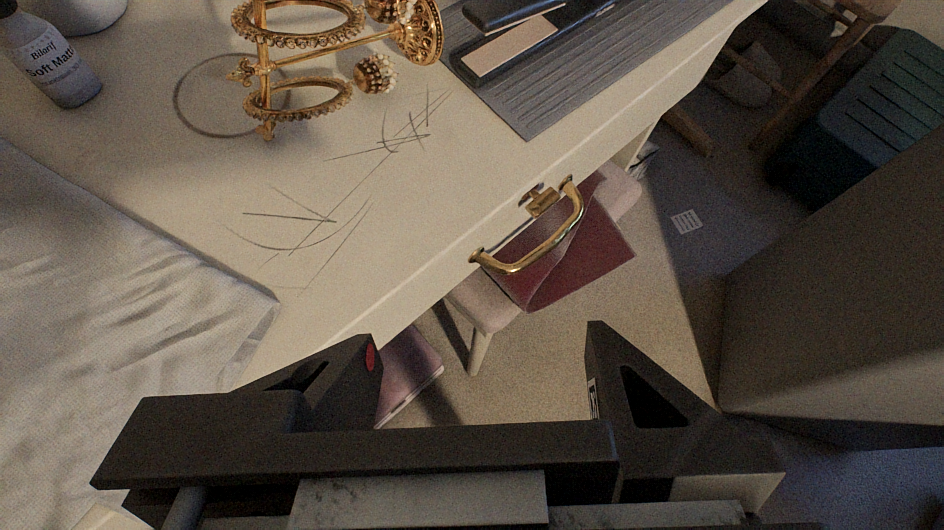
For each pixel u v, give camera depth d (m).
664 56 0.447
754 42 1.474
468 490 0.074
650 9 0.465
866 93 1.232
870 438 0.959
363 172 0.366
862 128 1.182
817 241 0.898
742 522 0.072
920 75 1.274
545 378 1.085
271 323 0.313
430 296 0.445
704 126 1.429
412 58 0.387
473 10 0.352
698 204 1.315
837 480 1.055
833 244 0.852
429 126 0.390
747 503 0.104
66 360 0.291
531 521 0.070
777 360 0.912
